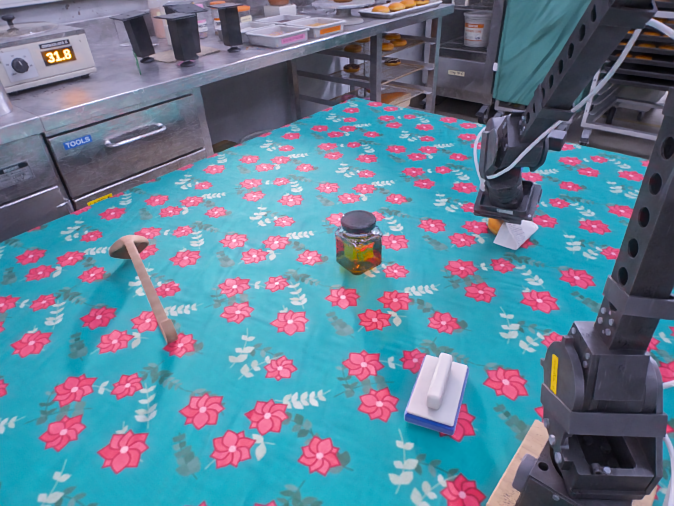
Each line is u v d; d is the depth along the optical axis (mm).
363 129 1473
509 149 648
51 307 820
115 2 1808
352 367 681
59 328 774
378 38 2077
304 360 696
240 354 711
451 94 3468
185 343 735
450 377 632
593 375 400
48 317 798
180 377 679
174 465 566
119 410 635
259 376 674
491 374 660
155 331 760
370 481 540
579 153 1261
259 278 864
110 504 529
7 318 800
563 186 1110
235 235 990
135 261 807
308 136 1442
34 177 1186
